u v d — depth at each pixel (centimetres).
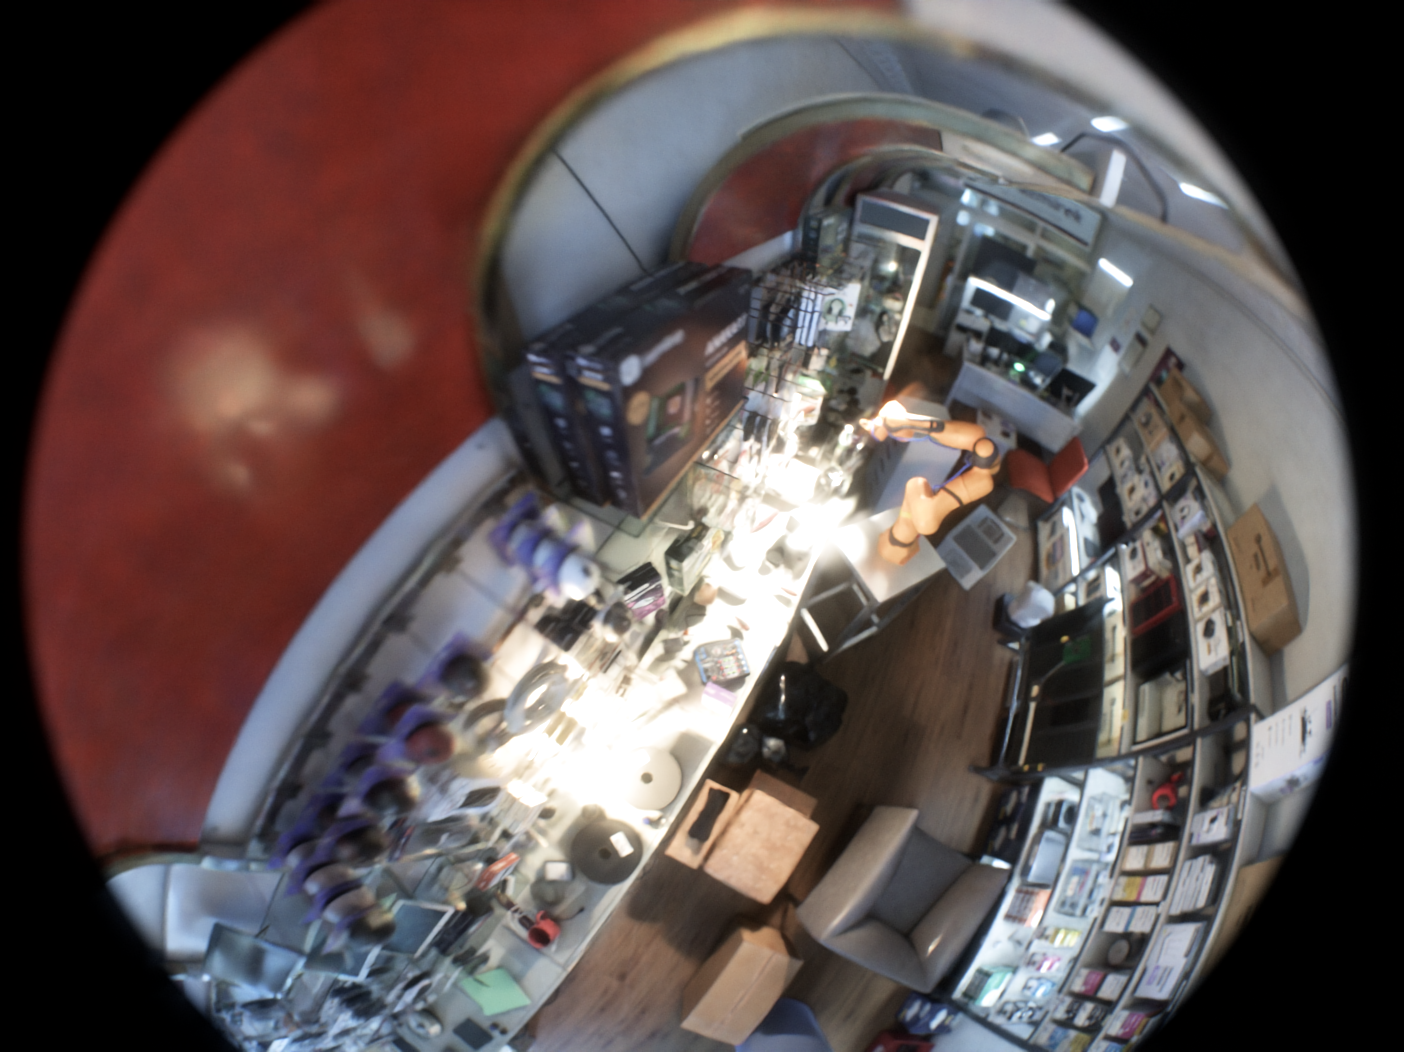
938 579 261.5
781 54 42.3
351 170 7.3
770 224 78.7
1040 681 172.5
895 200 125.4
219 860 14.3
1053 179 21.0
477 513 47.9
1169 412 109.8
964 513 293.5
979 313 385.3
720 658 136.1
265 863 21.9
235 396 12.3
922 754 198.3
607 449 48.3
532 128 13.3
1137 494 145.9
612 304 43.7
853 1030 102.8
